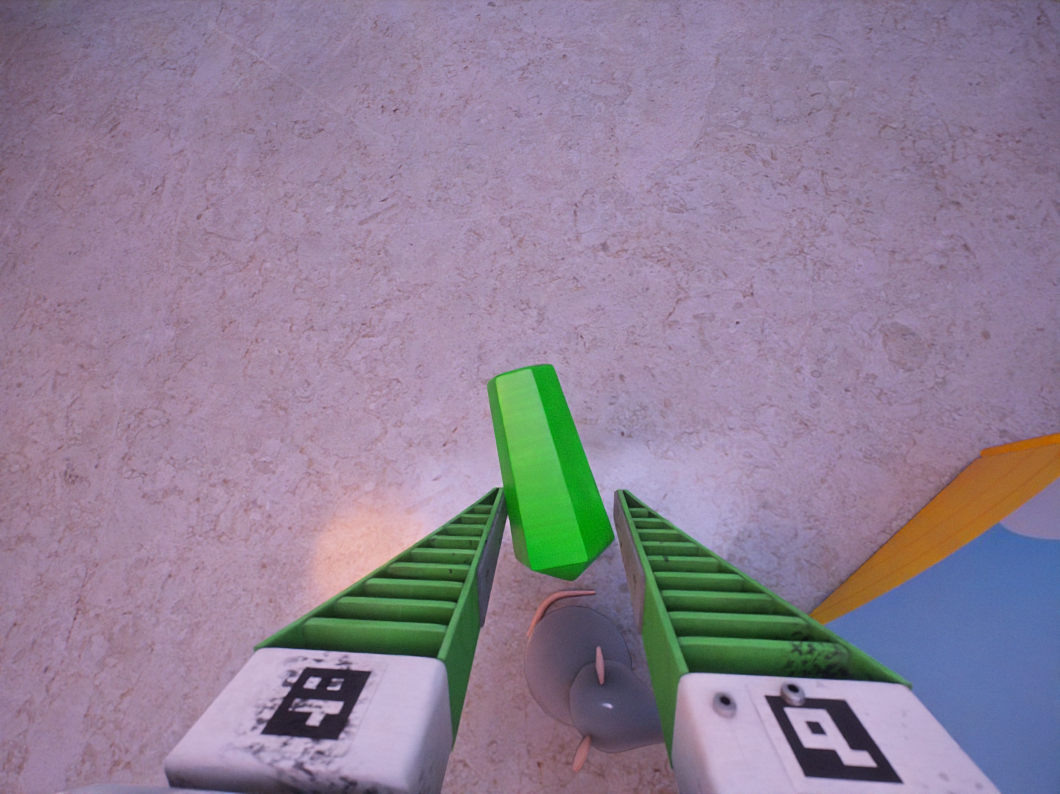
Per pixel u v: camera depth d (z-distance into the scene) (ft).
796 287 0.859
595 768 0.675
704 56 1.044
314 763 0.216
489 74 1.098
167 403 0.930
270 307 0.970
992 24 0.987
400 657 0.280
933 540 0.628
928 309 0.820
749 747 0.218
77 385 0.965
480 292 0.927
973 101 0.936
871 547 0.720
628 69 1.056
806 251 0.878
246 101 1.160
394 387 0.887
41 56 1.305
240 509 0.848
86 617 0.820
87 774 0.745
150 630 0.801
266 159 1.094
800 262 0.873
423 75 1.120
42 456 0.925
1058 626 0.390
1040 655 0.379
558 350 0.873
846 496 0.746
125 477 0.892
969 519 0.610
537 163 1.006
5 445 0.942
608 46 1.084
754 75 1.013
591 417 0.828
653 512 0.487
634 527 0.452
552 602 0.734
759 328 0.843
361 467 0.847
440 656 0.280
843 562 0.719
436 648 0.310
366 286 0.960
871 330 0.820
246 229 1.039
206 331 0.970
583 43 1.095
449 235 0.975
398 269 0.964
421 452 0.843
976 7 1.004
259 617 0.788
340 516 0.825
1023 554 0.488
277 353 0.936
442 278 0.946
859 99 0.966
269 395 0.910
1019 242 0.839
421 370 0.891
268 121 1.131
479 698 0.717
